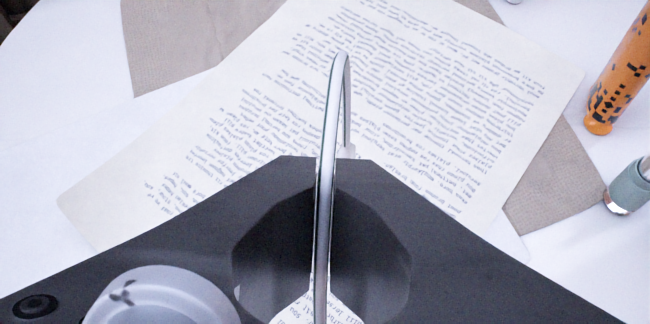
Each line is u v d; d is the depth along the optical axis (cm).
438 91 35.3
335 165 12.7
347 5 39.4
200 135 34.3
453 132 33.7
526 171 32.3
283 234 10.6
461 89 35.3
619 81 29.7
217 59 37.5
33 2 89.3
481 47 37.1
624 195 29.1
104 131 35.0
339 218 11.2
